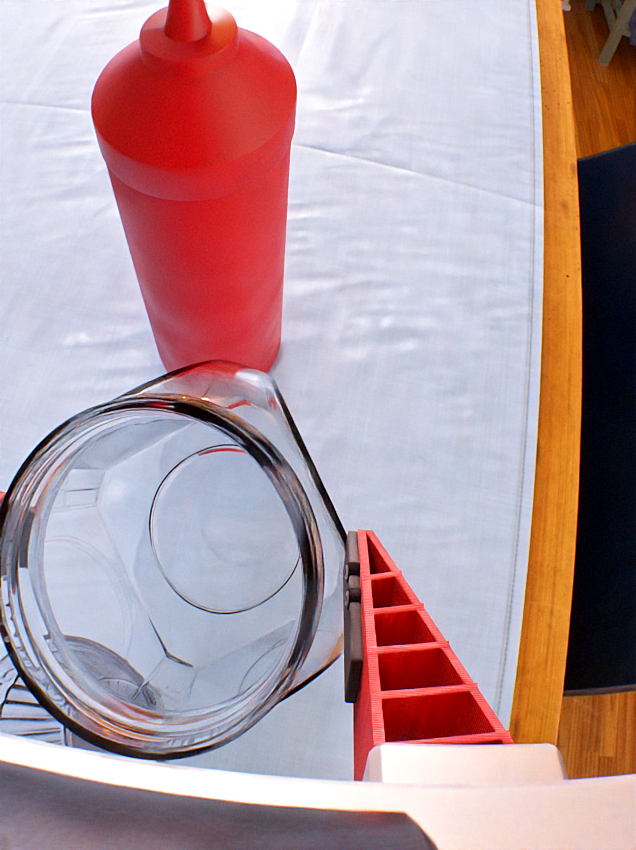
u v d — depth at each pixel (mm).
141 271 282
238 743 310
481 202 448
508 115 487
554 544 361
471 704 87
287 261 416
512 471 374
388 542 354
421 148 463
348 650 103
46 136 445
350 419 379
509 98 495
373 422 379
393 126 469
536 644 339
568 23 1757
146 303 315
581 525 643
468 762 72
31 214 417
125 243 413
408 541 355
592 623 526
